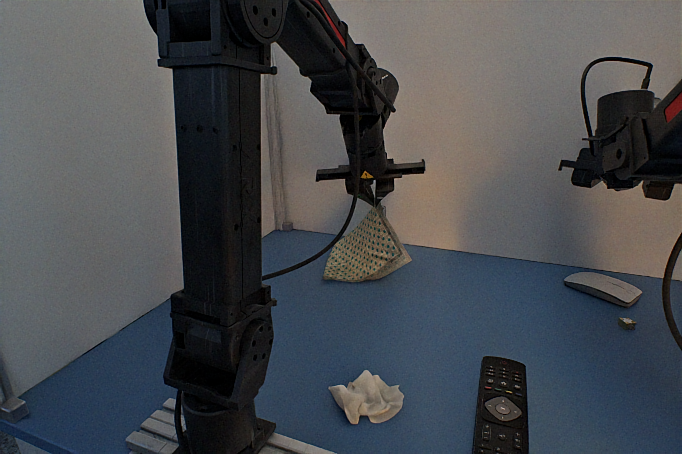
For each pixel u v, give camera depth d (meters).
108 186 0.585
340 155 0.914
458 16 0.744
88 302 0.578
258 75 0.330
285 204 1.009
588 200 0.761
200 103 0.309
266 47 0.332
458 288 0.734
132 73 0.599
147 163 0.643
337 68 0.460
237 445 0.368
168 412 0.444
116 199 0.600
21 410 0.471
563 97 0.724
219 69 0.297
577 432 0.442
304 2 0.353
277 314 0.666
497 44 0.735
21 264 0.491
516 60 0.732
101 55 0.553
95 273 0.582
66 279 0.544
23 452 0.500
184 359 0.389
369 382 0.491
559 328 0.618
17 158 0.474
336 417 0.467
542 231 0.808
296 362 0.556
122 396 0.503
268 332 0.369
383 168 0.648
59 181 0.521
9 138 0.464
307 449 0.391
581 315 0.649
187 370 0.385
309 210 0.989
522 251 0.834
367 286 0.747
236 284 0.340
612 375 0.522
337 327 0.630
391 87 0.609
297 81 0.897
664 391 0.495
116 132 0.587
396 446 0.430
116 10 0.565
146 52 0.617
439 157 0.836
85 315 0.576
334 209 0.963
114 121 0.582
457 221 0.864
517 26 0.716
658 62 0.661
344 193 0.940
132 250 0.636
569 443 0.429
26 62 0.471
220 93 0.301
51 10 0.489
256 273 0.364
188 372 0.383
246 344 0.348
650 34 0.653
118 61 0.577
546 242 0.812
